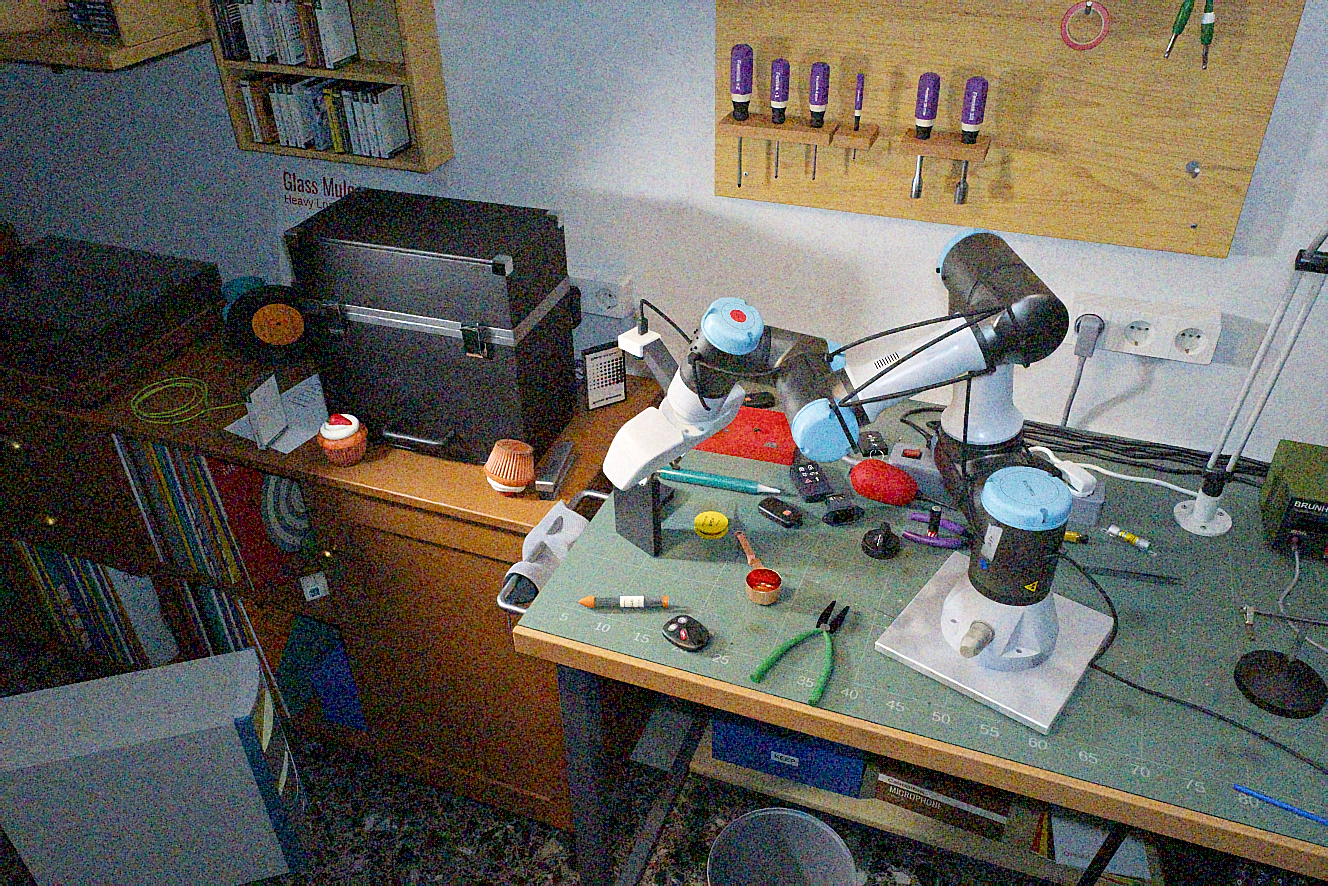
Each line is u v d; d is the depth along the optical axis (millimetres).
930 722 1112
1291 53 1235
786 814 1764
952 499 1434
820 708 1133
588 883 1565
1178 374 1493
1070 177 1373
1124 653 1191
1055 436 1555
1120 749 1079
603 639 1223
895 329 965
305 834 1990
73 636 2279
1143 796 1032
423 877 1968
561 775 1814
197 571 1950
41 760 1675
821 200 1516
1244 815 1011
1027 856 1751
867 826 1843
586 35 1543
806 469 1473
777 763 1874
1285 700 1110
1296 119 1270
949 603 1193
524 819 2069
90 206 2126
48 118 2036
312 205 1882
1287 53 1211
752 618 1248
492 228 1477
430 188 1794
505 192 1743
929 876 1952
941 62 1355
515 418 1526
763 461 1517
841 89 1420
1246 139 1275
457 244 1432
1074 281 1476
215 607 1994
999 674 1147
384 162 1698
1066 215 1401
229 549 1890
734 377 1098
